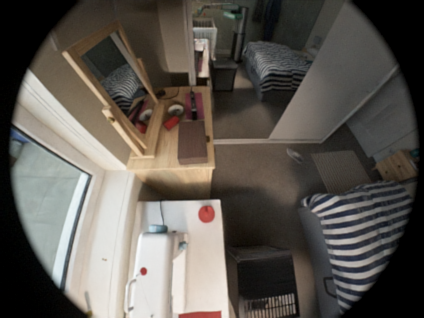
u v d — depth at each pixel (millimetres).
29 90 237
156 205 700
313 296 959
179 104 868
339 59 871
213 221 675
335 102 1268
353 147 1955
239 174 1619
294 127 1631
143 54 806
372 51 773
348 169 1713
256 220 1349
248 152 1791
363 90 1109
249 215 1374
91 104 413
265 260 765
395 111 1392
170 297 343
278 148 1851
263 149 1829
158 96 909
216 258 584
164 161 644
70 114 329
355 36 706
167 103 870
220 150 1787
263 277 712
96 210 561
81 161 507
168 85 1498
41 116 313
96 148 491
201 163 644
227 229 1295
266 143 1886
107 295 389
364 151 1912
